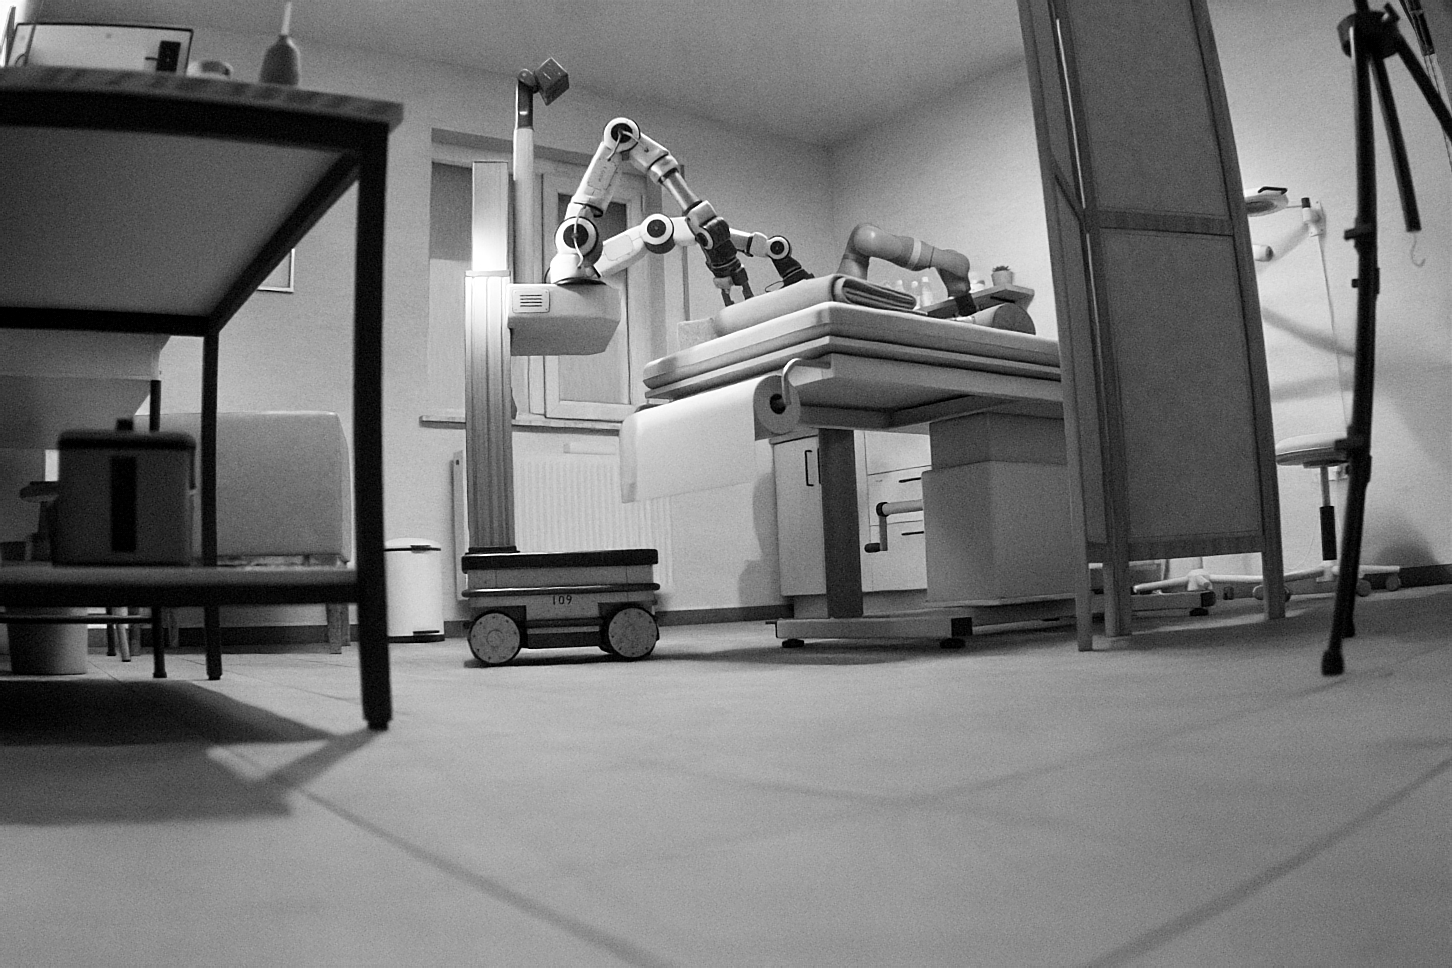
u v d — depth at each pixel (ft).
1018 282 16.787
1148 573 14.908
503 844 2.158
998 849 1.926
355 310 4.369
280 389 14.025
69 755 3.125
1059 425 9.925
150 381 7.213
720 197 18.649
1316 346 12.896
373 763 3.281
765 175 19.282
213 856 1.943
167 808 2.392
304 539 10.699
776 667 7.041
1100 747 2.980
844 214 19.899
